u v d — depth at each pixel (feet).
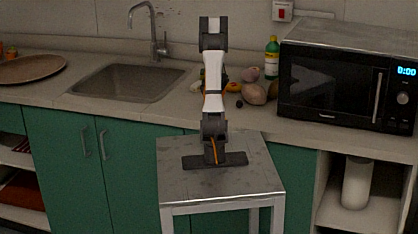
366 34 5.837
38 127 6.699
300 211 6.167
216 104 4.791
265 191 4.589
